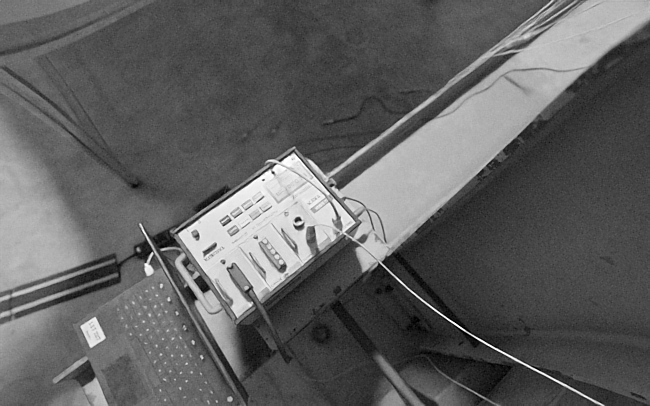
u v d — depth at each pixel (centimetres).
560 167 39.3
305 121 163.4
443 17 188.1
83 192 148.5
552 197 43.0
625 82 29.5
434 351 106.7
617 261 41.0
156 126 160.3
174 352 72.7
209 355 72.9
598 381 45.9
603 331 50.8
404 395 80.2
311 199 56.9
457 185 96.2
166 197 148.8
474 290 77.2
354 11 187.4
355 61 175.9
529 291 59.8
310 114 164.8
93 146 117.3
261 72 172.1
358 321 131.1
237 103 165.6
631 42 21.2
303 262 53.0
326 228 55.3
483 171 38.5
